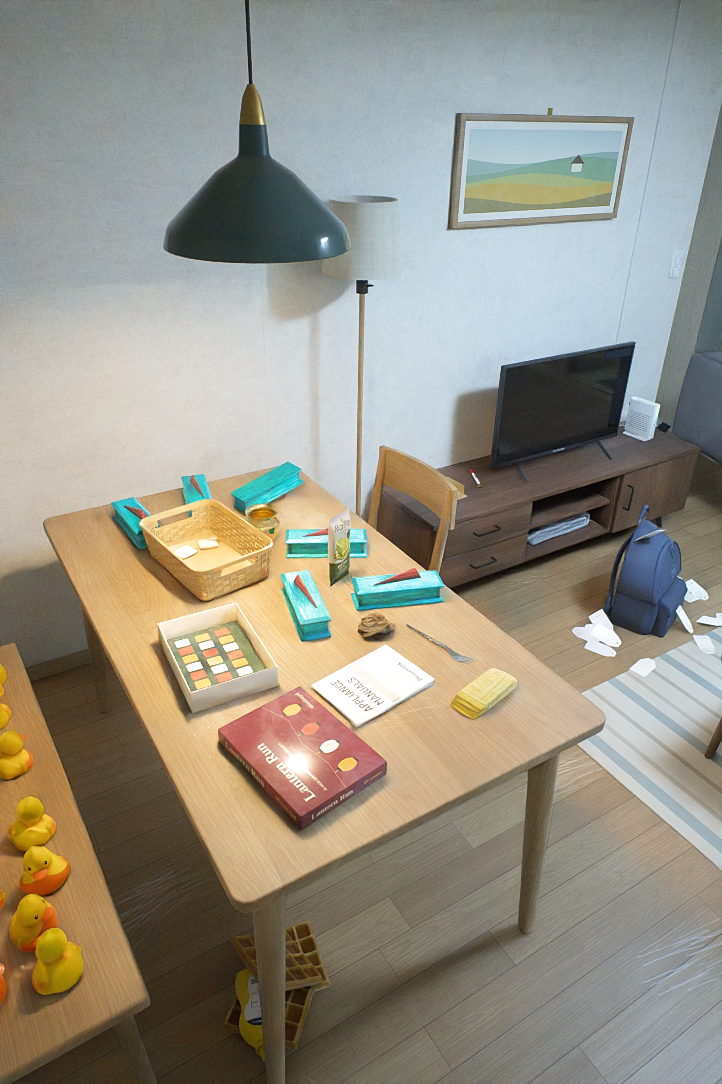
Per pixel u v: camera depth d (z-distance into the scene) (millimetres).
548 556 3402
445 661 1637
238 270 2366
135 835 2074
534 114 2686
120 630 1710
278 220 1279
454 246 2751
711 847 2071
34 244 2039
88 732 2406
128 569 1931
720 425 3563
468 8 2388
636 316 3435
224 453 2624
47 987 1281
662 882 1980
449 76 2454
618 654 2802
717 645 2852
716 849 2065
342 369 2729
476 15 2412
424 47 2368
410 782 1344
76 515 2174
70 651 2646
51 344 2172
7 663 2047
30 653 2567
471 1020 1672
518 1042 1635
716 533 3618
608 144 2896
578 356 3024
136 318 2266
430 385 2976
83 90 1945
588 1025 1668
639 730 2455
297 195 1318
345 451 2898
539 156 2753
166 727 1450
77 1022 1258
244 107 1294
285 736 1390
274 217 1279
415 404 2978
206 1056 1599
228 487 2350
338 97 2295
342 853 1214
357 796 1314
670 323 3582
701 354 3678
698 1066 1601
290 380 2636
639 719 2499
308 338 2601
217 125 2150
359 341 2528
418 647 1678
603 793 2233
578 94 2747
